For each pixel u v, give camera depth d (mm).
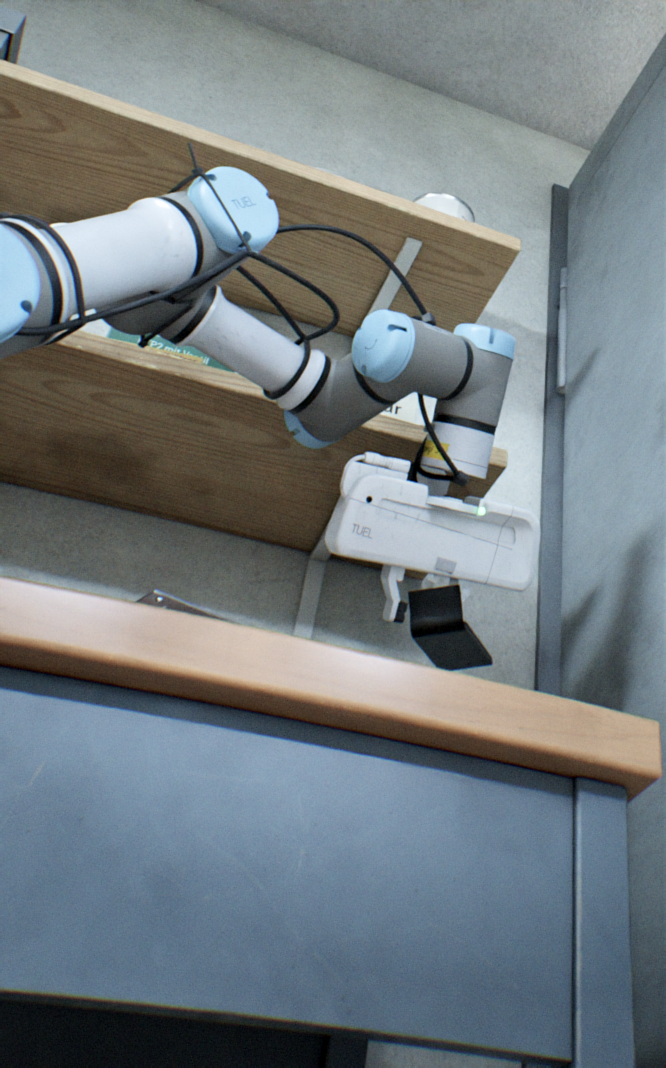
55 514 1231
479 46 1951
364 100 1920
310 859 616
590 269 1692
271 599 1267
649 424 1310
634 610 1195
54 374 1102
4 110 1300
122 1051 936
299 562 1310
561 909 655
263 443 1174
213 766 626
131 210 865
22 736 598
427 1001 598
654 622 1146
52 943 550
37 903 557
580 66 1975
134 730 621
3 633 602
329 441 1082
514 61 1971
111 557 1225
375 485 1015
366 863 627
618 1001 633
